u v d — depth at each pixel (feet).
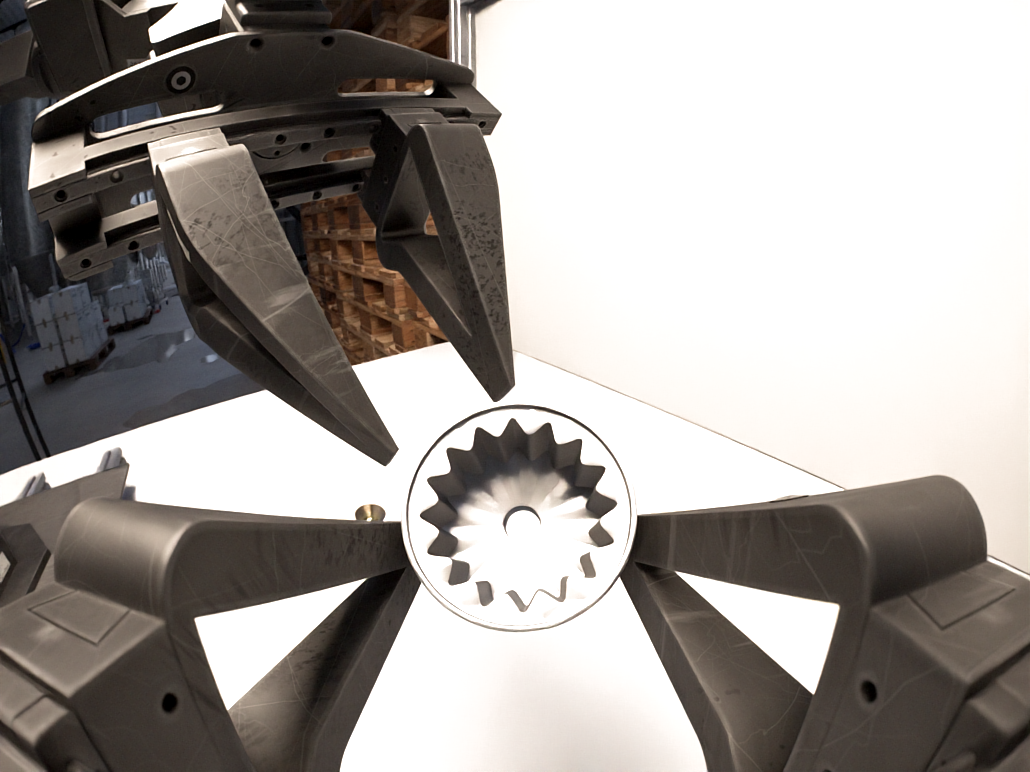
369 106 0.362
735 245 1.532
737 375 1.686
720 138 1.423
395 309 4.648
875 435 1.250
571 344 2.464
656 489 1.493
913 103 0.821
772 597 0.995
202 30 0.298
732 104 1.328
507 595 0.247
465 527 0.331
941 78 0.708
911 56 0.753
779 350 1.504
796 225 1.309
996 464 0.876
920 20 0.665
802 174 1.225
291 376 0.290
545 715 0.765
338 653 0.198
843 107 1.015
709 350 1.767
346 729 0.171
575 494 0.338
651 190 1.758
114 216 0.269
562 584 0.289
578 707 0.779
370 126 0.380
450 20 2.250
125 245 0.279
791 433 1.539
